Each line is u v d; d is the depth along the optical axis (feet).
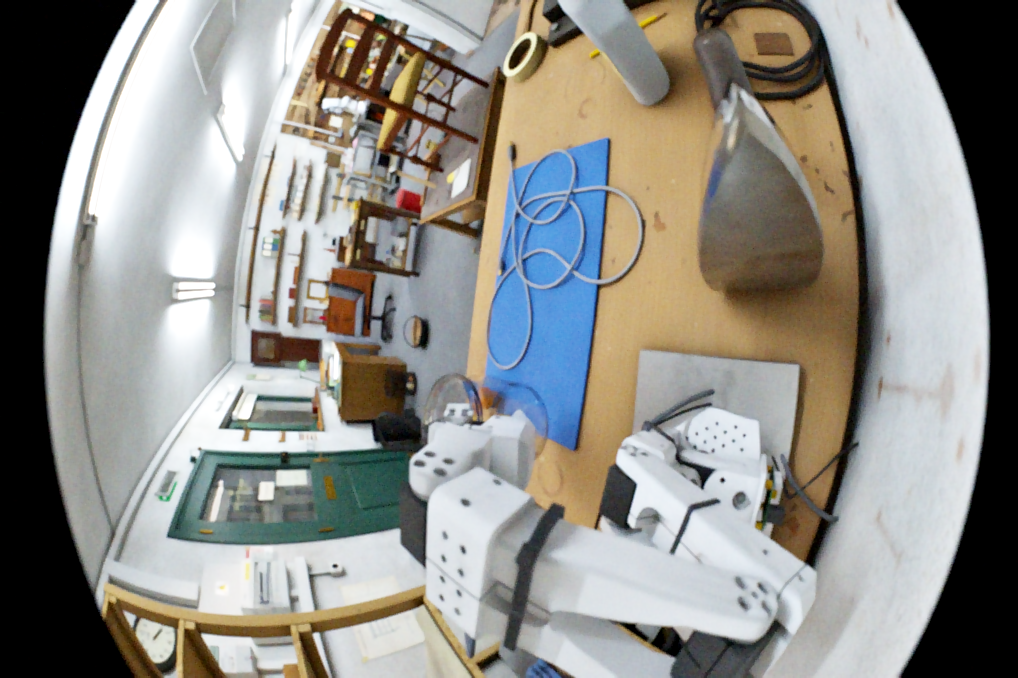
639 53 0.749
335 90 11.934
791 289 0.609
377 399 9.565
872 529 0.200
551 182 1.388
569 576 0.258
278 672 1.468
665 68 0.902
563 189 1.326
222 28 2.236
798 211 0.261
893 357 0.252
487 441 0.499
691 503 0.370
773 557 0.223
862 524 0.252
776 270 0.496
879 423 0.289
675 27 0.830
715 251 0.479
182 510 2.428
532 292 1.454
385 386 9.323
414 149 11.983
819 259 0.367
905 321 0.199
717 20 0.656
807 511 0.498
